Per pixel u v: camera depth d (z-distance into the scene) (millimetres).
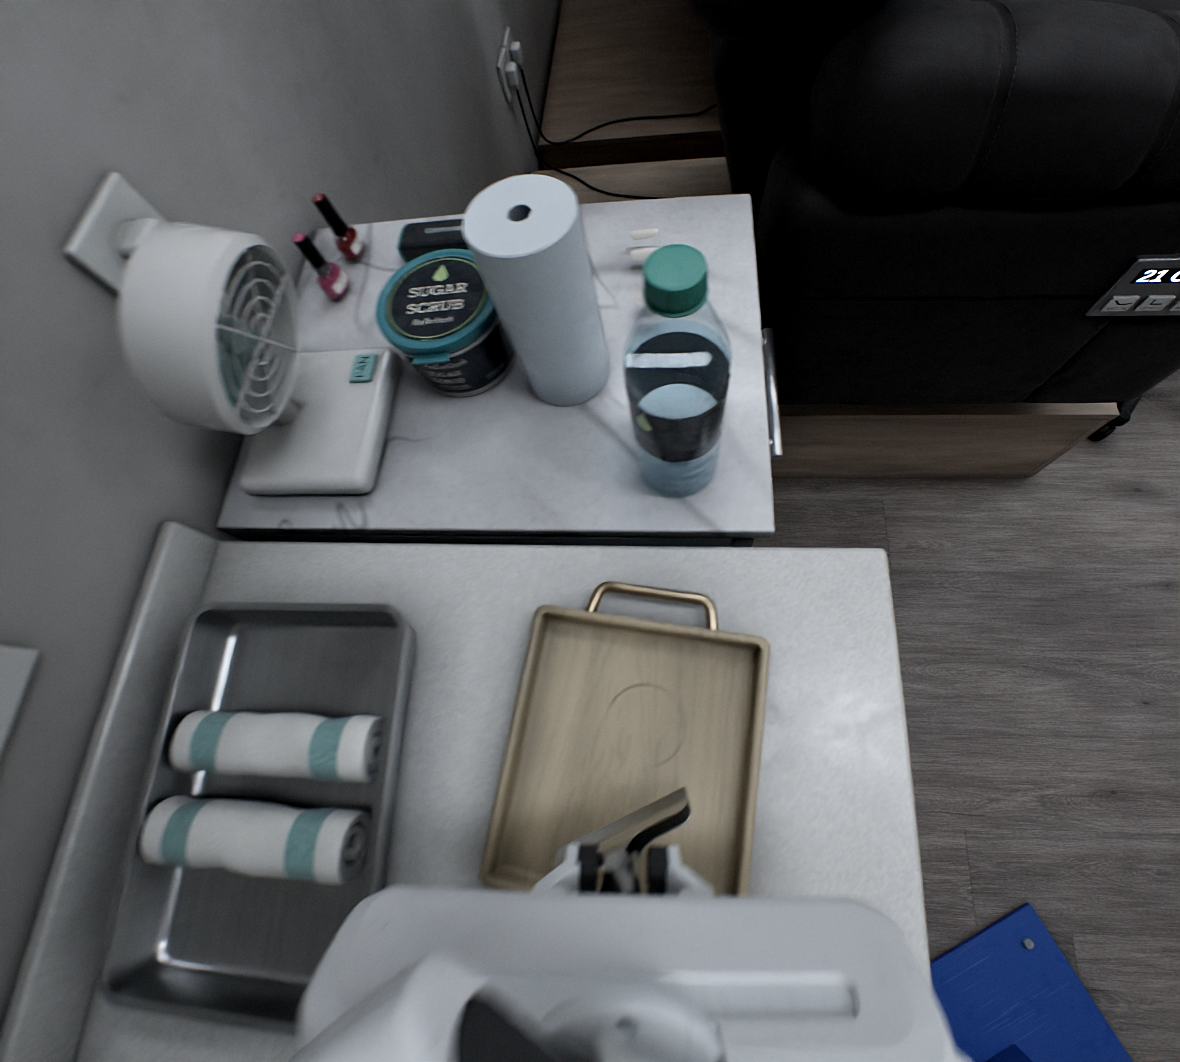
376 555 450
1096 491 1281
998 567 1247
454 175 997
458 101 1004
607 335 502
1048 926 993
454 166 996
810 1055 135
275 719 371
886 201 579
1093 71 461
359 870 352
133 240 378
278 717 372
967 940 998
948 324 739
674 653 387
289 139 566
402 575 441
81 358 366
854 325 759
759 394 461
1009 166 522
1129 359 783
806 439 1198
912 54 470
